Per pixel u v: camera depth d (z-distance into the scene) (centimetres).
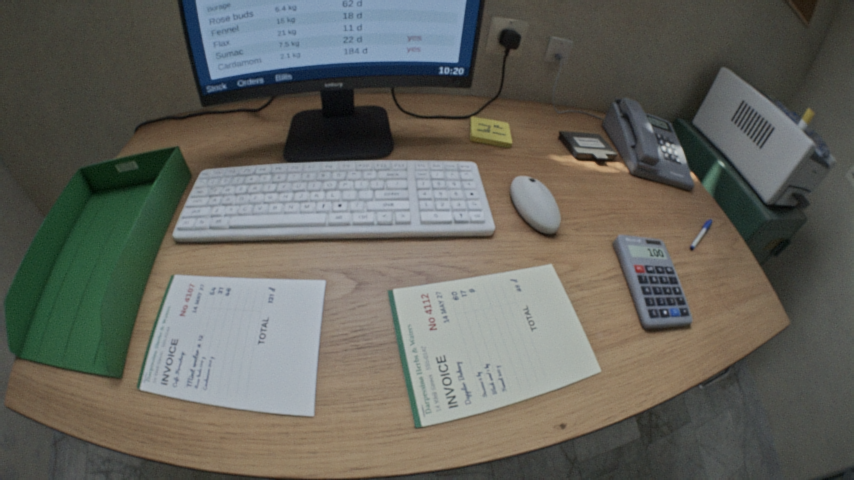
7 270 46.1
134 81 47.7
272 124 54.3
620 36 56.8
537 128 61.4
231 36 33.3
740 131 54.1
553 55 60.2
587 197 48.7
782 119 40.7
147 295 30.0
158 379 24.1
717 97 59.1
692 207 52.0
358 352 29.9
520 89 68.0
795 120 46.3
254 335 29.2
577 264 39.5
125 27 37.8
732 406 90.7
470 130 57.0
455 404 27.2
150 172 40.5
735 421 85.9
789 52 50.7
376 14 36.4
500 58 61.5
